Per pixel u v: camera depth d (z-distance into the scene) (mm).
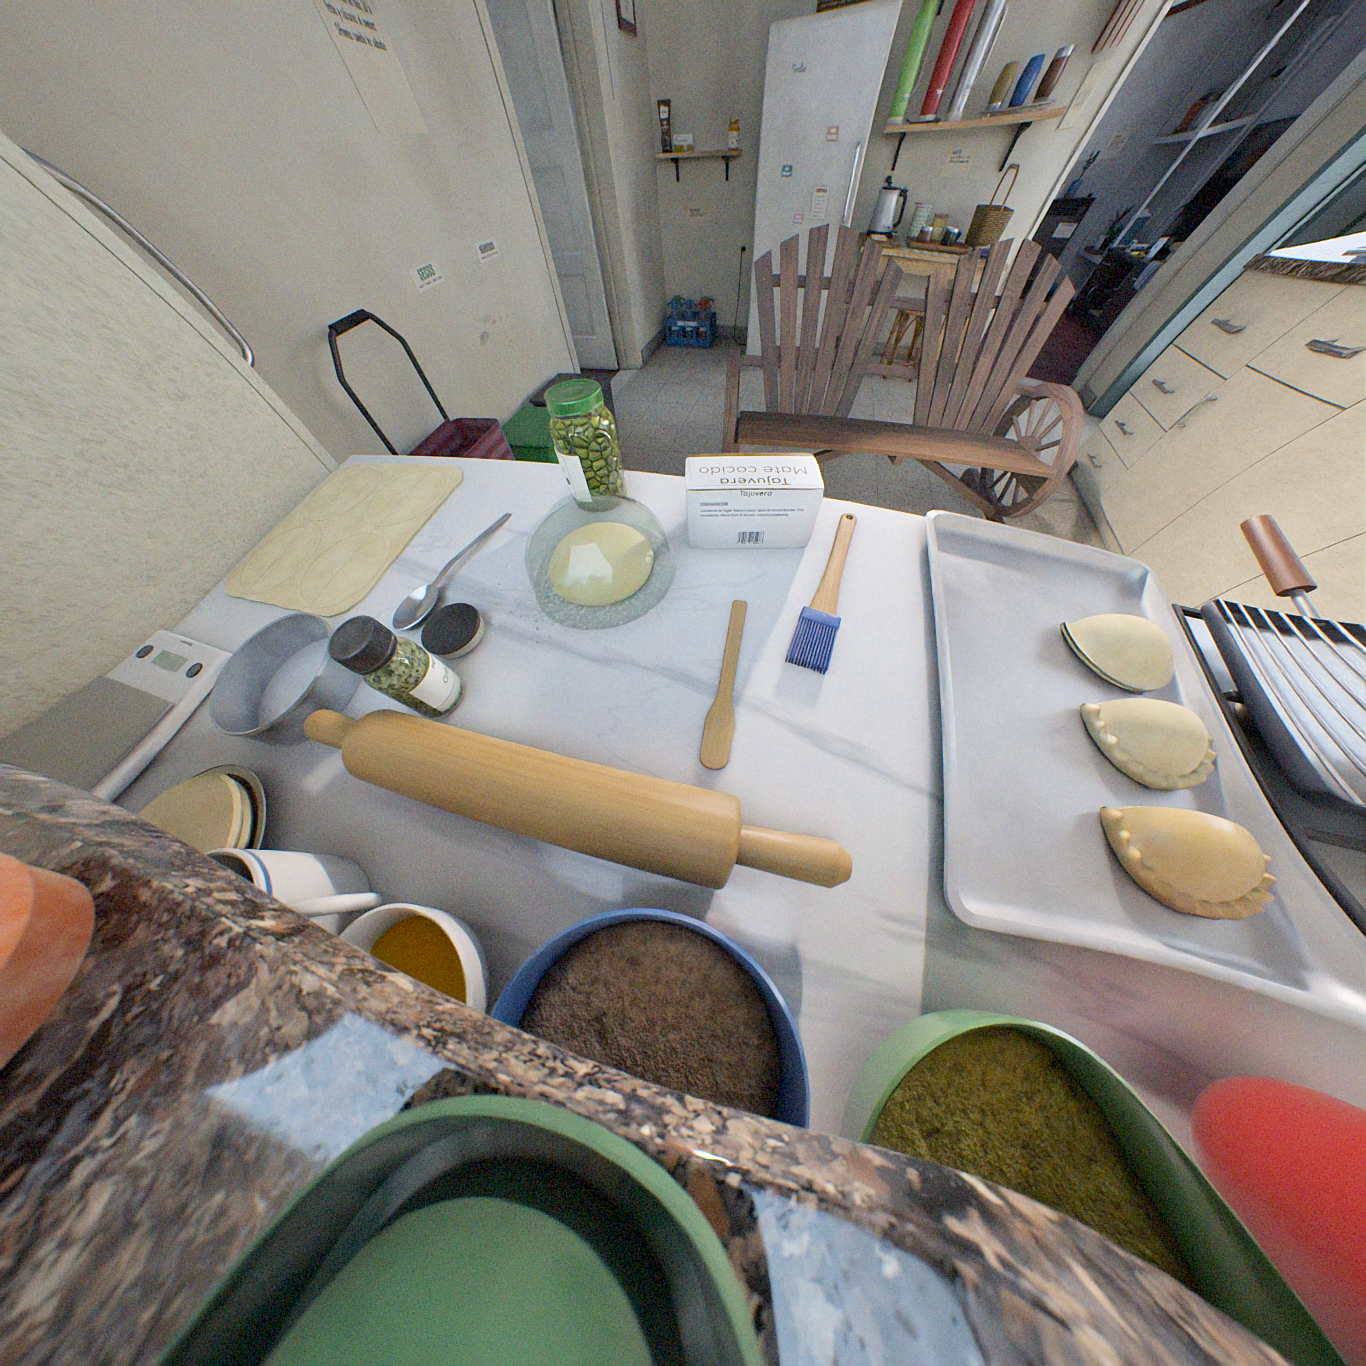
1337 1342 112
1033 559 345
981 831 229
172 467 331
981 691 278
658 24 1563
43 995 85
